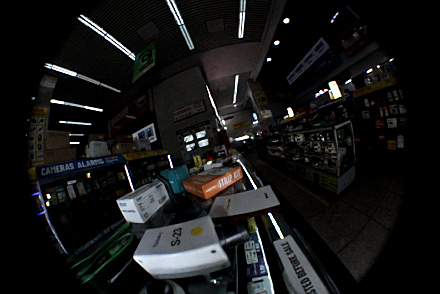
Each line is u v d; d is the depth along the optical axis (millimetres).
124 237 136
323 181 1087
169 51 2693
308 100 9120
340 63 3079
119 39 1154
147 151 1844
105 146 1021
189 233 102
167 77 4080
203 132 4030
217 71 4873
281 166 2657
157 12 989
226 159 943
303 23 3156
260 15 1652
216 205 243
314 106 2501
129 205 206
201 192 311
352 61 1871
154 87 4200
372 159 687
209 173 431
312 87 7392
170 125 4217
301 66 7499
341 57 2671
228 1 1146
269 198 202
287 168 2308
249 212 180
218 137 1975
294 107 11288
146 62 1791
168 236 98
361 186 593
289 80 10730
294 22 3398
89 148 761
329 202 843
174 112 4112
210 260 75
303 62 6899
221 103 10009
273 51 7733
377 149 544
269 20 1827
